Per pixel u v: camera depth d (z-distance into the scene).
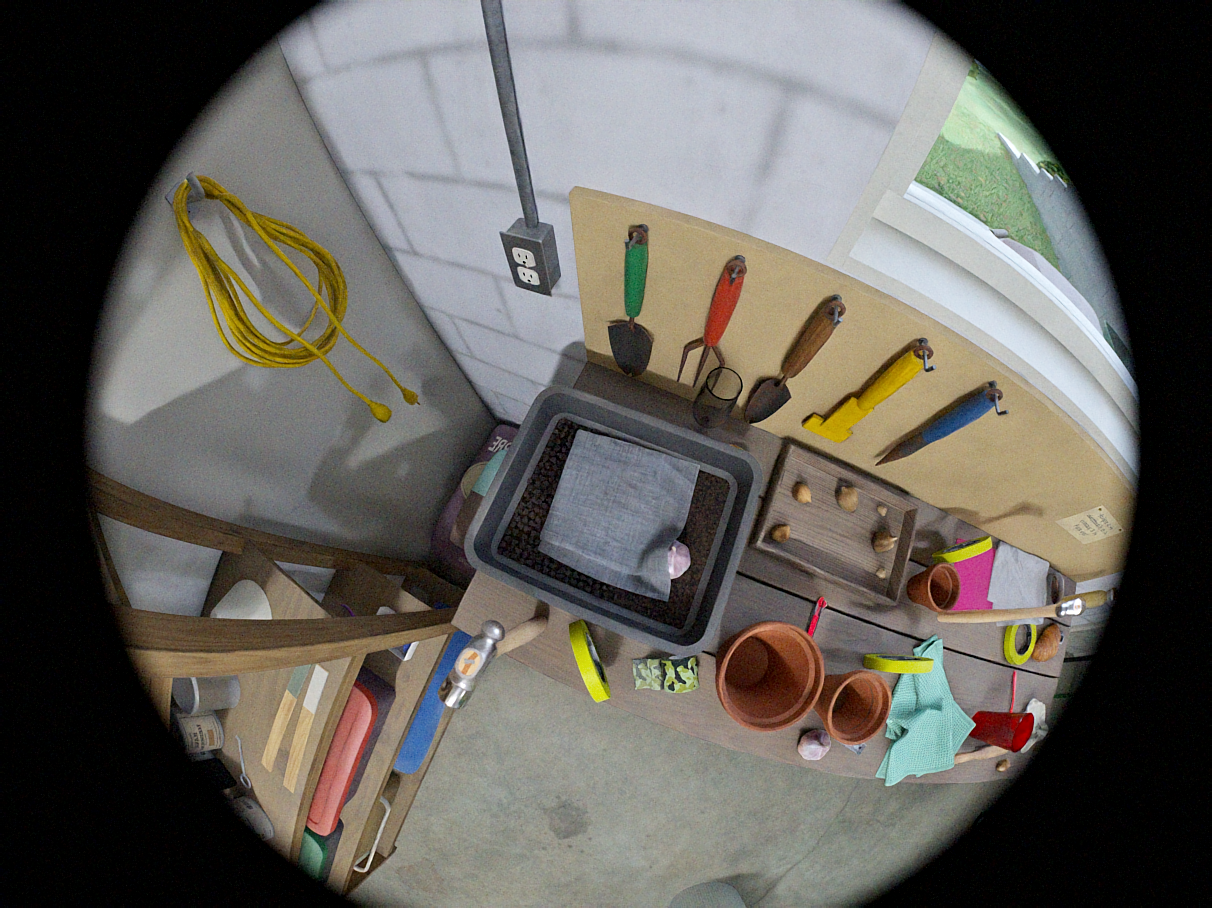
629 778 1.157
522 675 1.303
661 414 0.736
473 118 0.371
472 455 1.525
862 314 0.389
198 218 0.319
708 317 0.484
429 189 0.513
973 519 0.619
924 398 0.443
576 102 0.320
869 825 0.987
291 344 0.601
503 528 0.573
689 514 0.579
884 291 0.366
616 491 0.585
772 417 0.668
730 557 0.497
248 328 0.455
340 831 0.617
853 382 0.492
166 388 0.372
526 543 0.564
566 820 1.088
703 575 0.548
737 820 1.070
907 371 0.385
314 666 0.490
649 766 1.175
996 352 0.334
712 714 0.545
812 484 0.675
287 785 0.392
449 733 1.209
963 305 0.337
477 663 0.293
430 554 1.464
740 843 1.025
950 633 0.565
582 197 0.416
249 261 0.446
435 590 1.311
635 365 0.699
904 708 0.515
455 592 1.310
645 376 0.736
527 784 1.144
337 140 0.450
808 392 0.560
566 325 0.728
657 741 1.211
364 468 0.940
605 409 0.579
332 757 0.593
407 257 0.720
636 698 0.558
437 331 1.013
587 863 1.008
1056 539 0.497
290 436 0.672
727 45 0.218
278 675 0.477
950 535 0.637
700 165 0.340
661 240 0.431
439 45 0.278
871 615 0.592
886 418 0.519
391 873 0.907
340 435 0.817
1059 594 0.537
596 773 1.166
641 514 0.571
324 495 0.823
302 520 0.771
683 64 0.249
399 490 1.131
